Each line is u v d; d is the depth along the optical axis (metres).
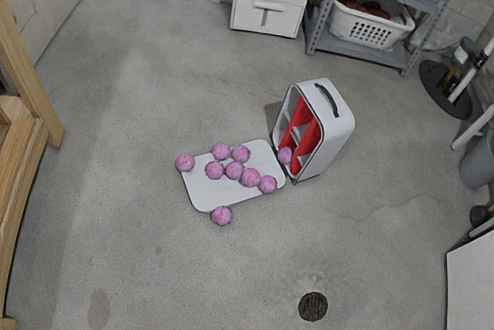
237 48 1.612
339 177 1.258
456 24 1.584
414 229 1.142
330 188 1.229
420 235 1.127
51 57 1.517
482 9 1.389
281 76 1.528
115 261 1.024
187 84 1.458
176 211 1.142
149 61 1.523
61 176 1.173
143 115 1.352
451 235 1.125
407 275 1.033
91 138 1.275
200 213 1.145
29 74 0.919
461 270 0.908
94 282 0.974
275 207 1.175
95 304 0.932
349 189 1.231
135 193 1.166
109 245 1.052
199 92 1.437
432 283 1.007
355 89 1.532
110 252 1.039
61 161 1.208
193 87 1.450
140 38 1.612
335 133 0.947
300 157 1.141
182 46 1.593
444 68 1.747
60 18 1.621
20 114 1.048
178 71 1.498
